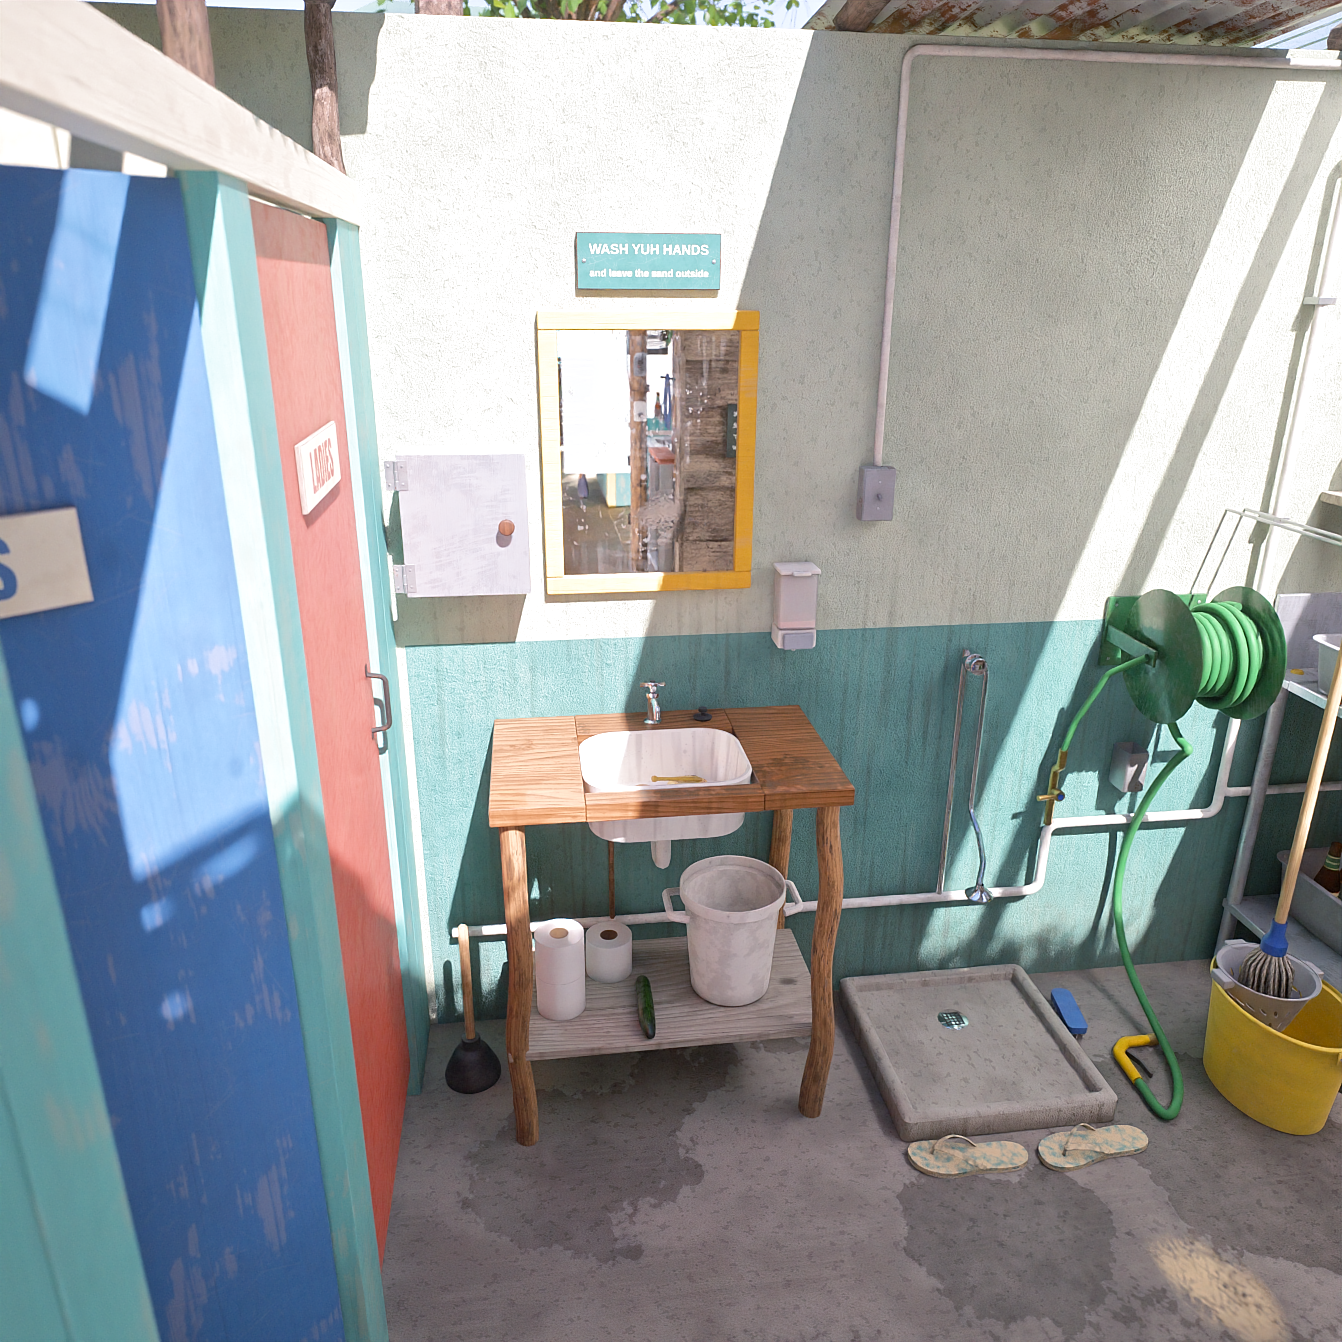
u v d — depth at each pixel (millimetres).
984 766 2652
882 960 2818
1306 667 2667
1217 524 2511
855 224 2161
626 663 2422
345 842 1736
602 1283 1991
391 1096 2114
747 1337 1890
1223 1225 2123
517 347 2152
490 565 2168
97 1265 701
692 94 2036
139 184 1035
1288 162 2239
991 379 2312
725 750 2348
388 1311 1934
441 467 2086
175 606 1161
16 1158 602
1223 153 2214
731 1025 2304
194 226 1104
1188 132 2189
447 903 2574
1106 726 2661
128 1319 748
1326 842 2889
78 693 1105
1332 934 2631
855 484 2352
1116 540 2489
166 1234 1343
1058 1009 2711
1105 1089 2388
